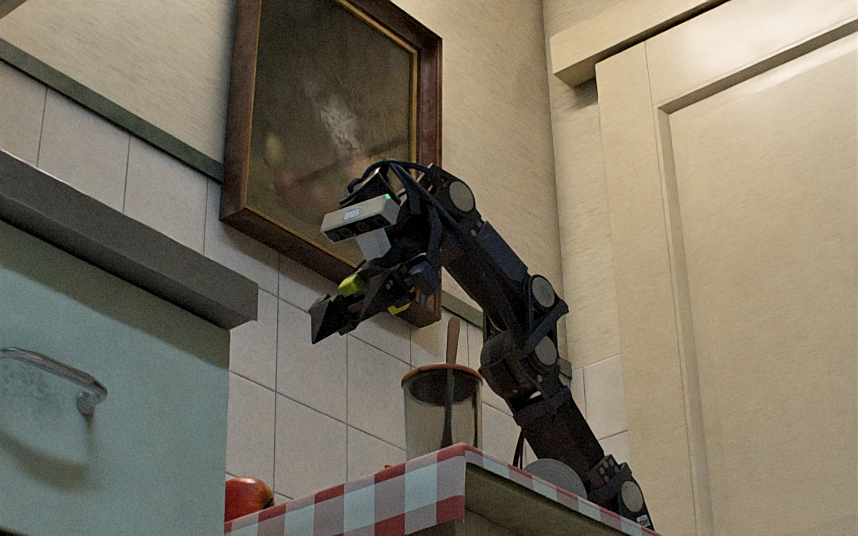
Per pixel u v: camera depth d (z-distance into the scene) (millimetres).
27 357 1130
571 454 1843
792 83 2772
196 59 2382
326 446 2326
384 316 2543
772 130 2764
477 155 2932
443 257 1848
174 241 1309
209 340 1339
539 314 1882
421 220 1807
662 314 2768
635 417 2723
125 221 1271
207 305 1336
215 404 1319
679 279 2770
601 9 3228
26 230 1224
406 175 1788
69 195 1230
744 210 2741
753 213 2726
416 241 1781
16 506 1119
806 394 2525
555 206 3099
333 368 2398
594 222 3029
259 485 1559
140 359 1267
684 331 2721
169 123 2286
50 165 2070
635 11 3057
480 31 3097
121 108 2206
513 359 1825
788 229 2666
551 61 3266
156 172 2230
